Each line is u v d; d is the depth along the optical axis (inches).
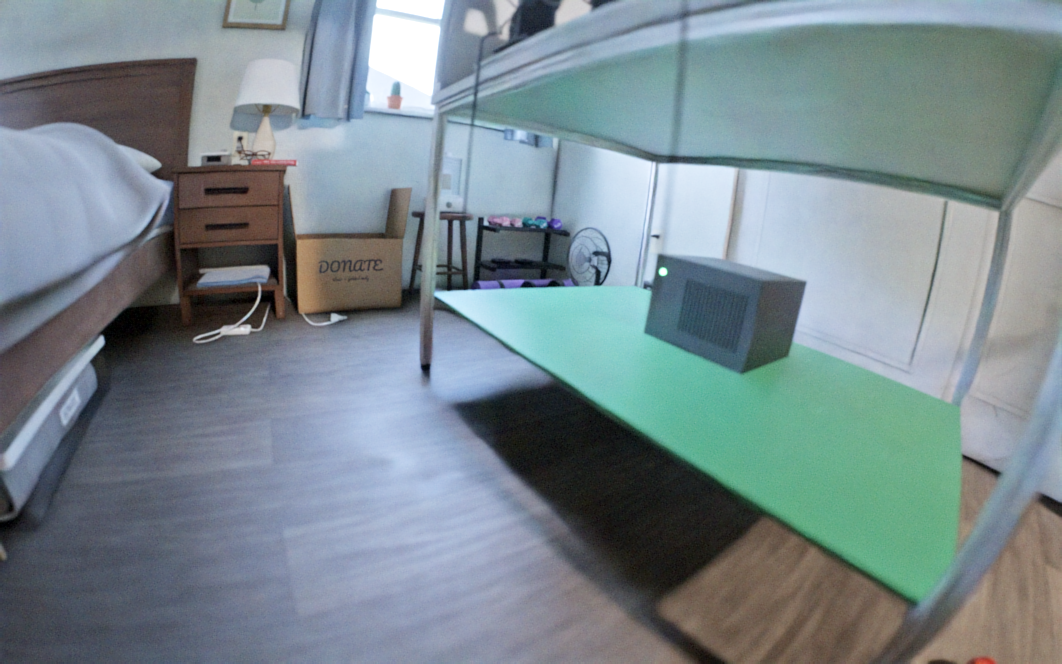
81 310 20.65
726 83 21.41
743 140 35.29
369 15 57.89
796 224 50.44
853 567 11.10
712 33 13.57
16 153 9.61
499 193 88.76
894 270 38.89
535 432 36.49
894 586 9.49
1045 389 5.55
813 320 49.64
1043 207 21.04
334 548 20.72
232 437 28.66
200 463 24.65
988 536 6.29
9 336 10.27
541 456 32.93
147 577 14.37
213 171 46.05
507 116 42.42
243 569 17.43
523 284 77.54
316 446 30.02
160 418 28.36
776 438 20.48
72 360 22.96
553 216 96.82
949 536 11.04
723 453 18.94
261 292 68.07
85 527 15.17
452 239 80.45
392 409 37.48
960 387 25.17
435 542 22.68
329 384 40.42
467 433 35.18
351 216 73.43
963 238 30.37
